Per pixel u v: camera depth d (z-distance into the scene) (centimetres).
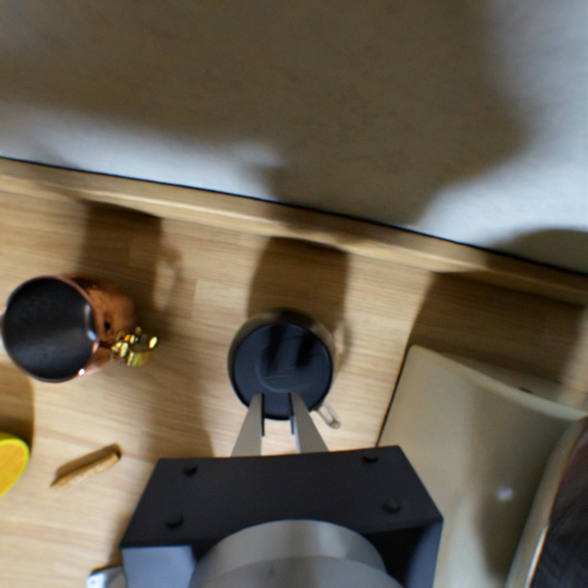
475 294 33.6
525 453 16.6
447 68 7.2
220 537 9.6
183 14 7.1
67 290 29.8
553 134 8.8
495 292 33.6
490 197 14.6
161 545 9.4
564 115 7.9
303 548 8.5
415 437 26.5
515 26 5.8
